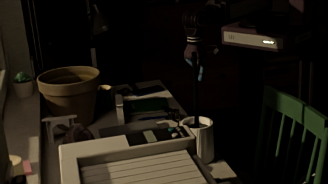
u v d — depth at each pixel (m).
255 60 2.479
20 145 1.498
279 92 1.722
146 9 3.179
